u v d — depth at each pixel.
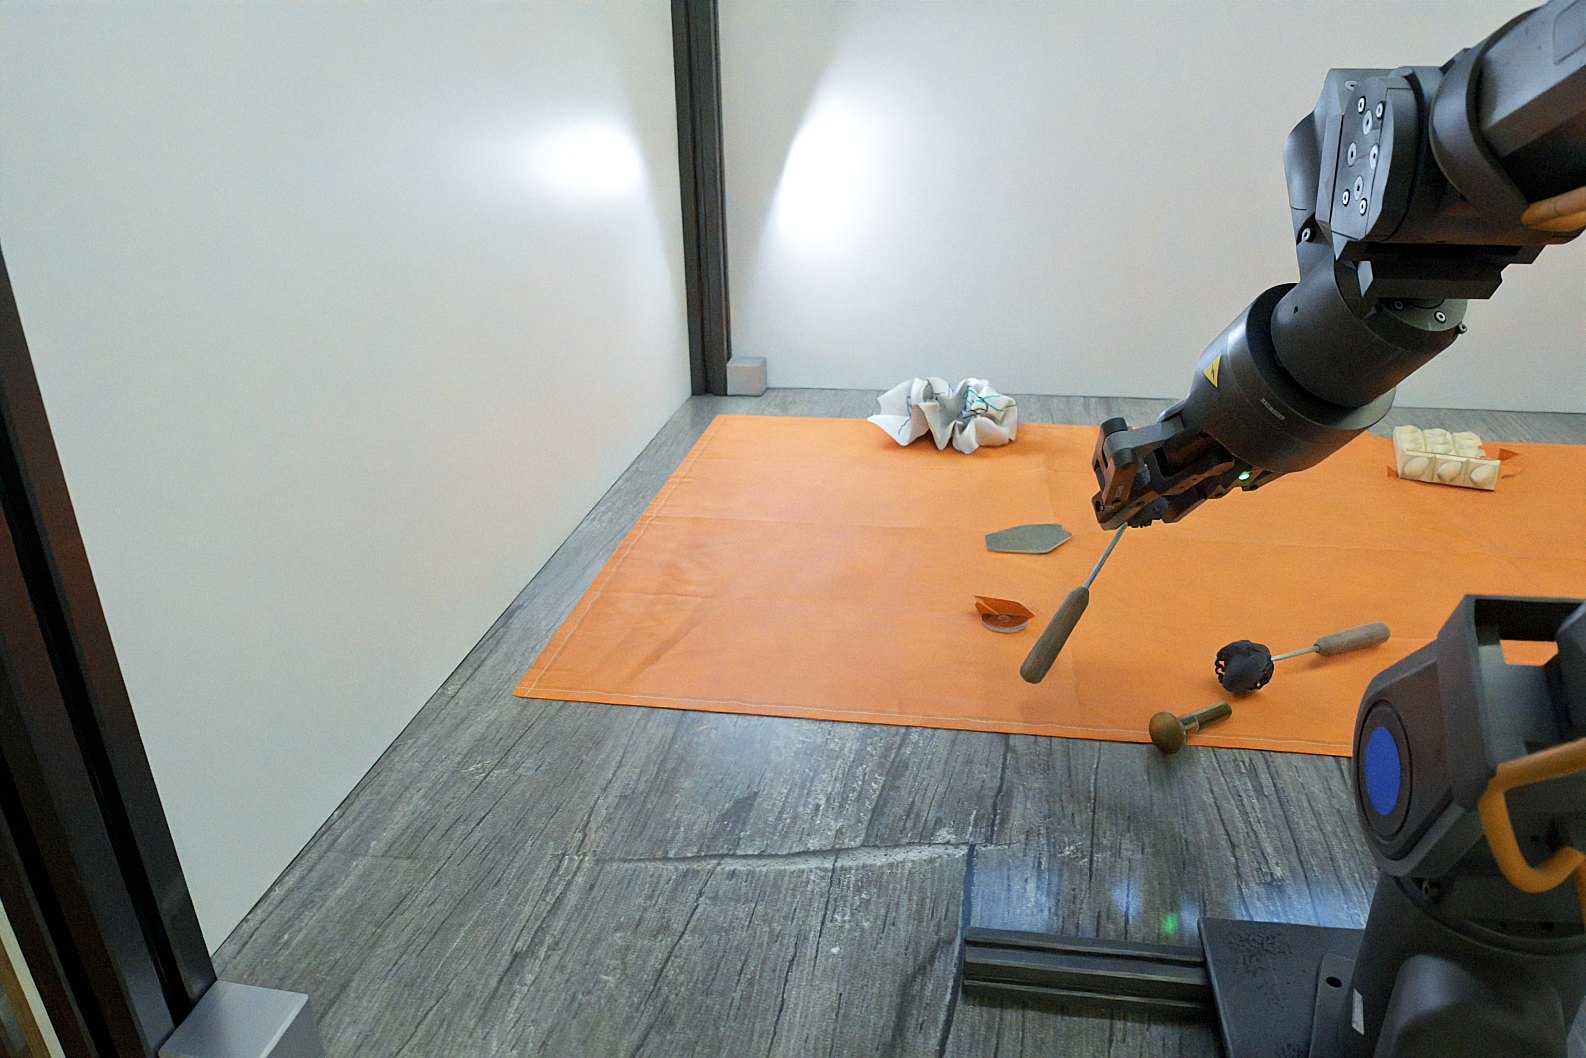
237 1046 0.377
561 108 0.812
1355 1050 0.360
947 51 1.085
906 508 0.912
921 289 1.182
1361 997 0.356
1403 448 0.994
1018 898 0.490
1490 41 0.310
